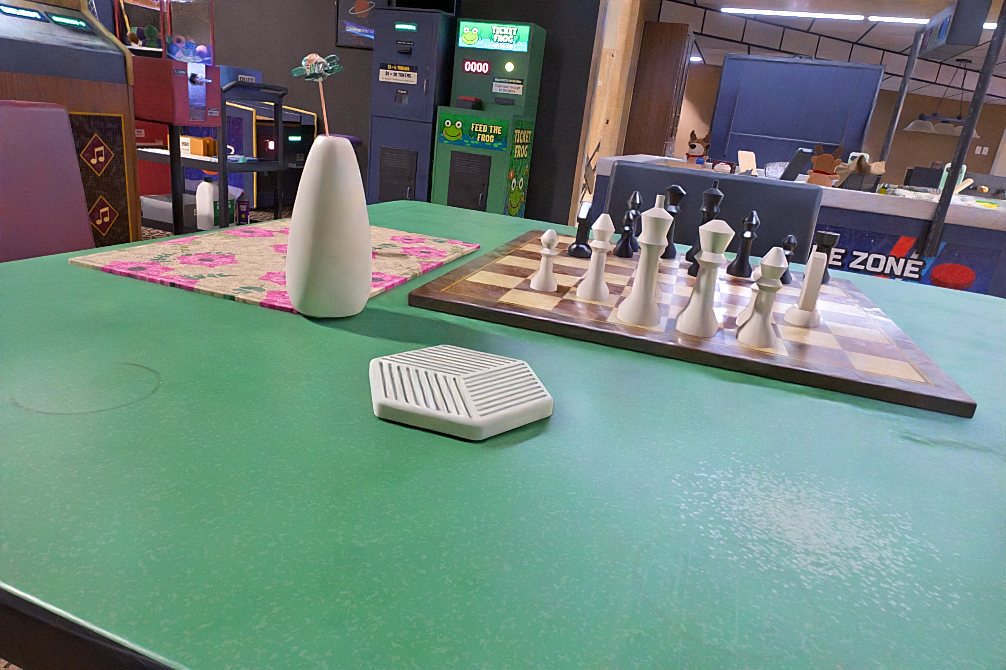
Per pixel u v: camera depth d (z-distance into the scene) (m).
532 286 0.562
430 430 0.318
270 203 5.036
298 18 5.199
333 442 0.296
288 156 5.120
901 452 0.354
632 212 0.741
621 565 0.235
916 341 0.582
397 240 0.738
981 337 0.624
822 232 0.724
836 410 0.402
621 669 0.190
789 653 0.203
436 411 0.313
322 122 5.369
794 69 6.540
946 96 10.134
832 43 7.809
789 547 0.258
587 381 0.402
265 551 0.221
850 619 0.221
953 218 2.032
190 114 2.568
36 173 0.950
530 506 0.265
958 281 2.075
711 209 0.747
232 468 0.267
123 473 0.255
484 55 4.360
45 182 0.963
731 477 0.307
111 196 2.032
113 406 0.305
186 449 0.277
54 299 0.436
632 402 0.379
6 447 0.263
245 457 0.276
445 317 0.495
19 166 0.927
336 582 0.211
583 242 0.717
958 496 0.314
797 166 2.592
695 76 9.597
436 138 4.422
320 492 0.258
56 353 0.355
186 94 2.529
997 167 10.690
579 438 0.327
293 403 0.329
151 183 4.853
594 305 0.531
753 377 0.443
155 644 0.180
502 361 0.388
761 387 0.426
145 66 2.472
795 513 0.282
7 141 0.910
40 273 0.487
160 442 0.280
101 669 0.181
